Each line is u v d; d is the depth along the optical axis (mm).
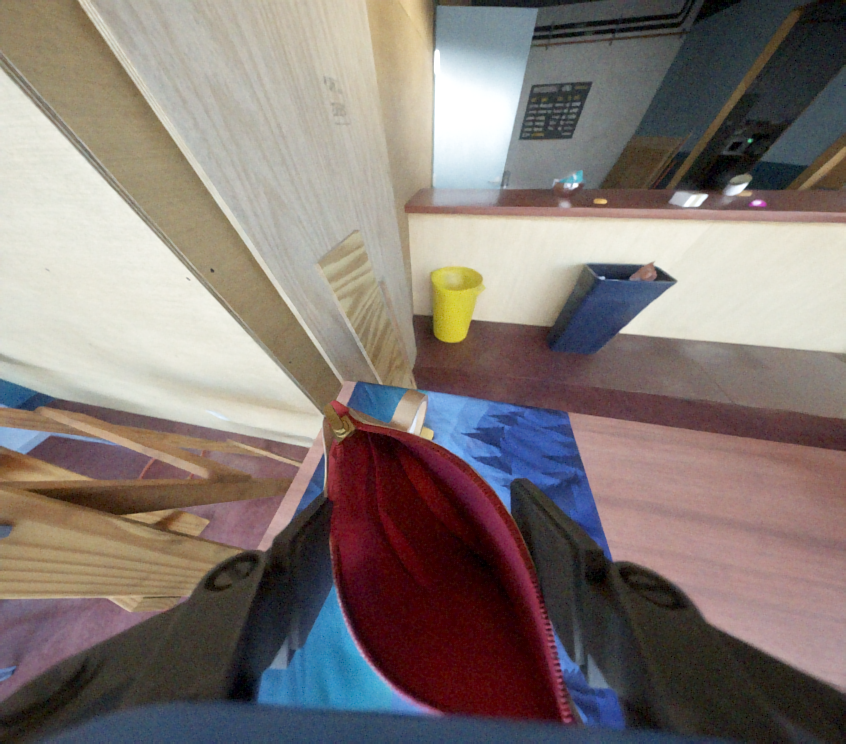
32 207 329
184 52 283
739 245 1465
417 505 136
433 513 146
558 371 1857
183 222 358
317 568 60
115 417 1649
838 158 2332
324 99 543
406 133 1407
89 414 1672
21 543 238
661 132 4573
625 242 1569
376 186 877
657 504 318
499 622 85
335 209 626
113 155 280
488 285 2031
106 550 304
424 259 1946
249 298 489
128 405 1465
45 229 360
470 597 91
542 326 2280
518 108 5390
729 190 1501
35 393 1691
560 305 2057
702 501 319
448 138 2243
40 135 248
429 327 2313
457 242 1781
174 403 1172
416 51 1392
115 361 812
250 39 360
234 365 645
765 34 3053
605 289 1455
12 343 869
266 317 540
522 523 75
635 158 5071
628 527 301
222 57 324
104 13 222
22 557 241
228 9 326
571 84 4968
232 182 353
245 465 1386
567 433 394
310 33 481
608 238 1569
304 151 495
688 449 370
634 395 1675
